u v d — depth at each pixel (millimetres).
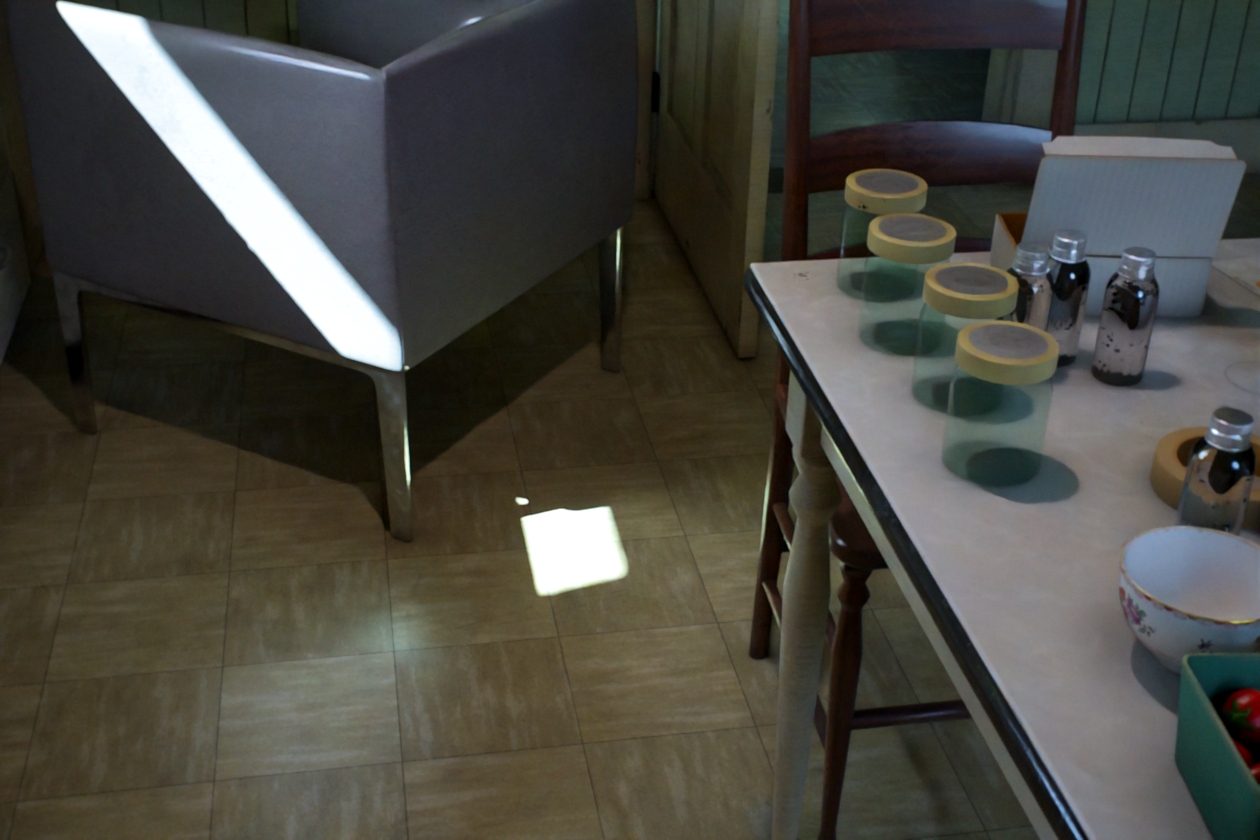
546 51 2416
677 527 2512
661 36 3535
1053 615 1023
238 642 2224
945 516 1122
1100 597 1042
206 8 3364
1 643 2208
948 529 1107
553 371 2962
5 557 2388
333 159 2177
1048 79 3772
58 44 2340
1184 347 1369
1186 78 3858
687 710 2124
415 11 2695
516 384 2913
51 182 2471
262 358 2973
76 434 2709
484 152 2320
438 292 2308
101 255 2484
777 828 1756
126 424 2744
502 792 1977
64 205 2478
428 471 2638
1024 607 1029
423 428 2762
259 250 2315
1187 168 1330
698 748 2059
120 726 2065
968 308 1205
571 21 2464
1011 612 1024
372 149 2139
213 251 2362
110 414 2772
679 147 3422
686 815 1951
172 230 2384
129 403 2808
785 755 1700
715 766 2030
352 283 2256
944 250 1299
